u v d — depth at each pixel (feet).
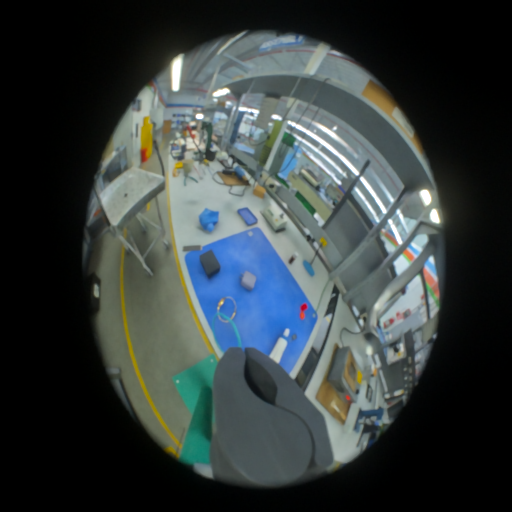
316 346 4.346
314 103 1.024
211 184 1.979
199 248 1.176
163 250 3.356
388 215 0.953
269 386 0.211
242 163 4.785
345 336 1.513
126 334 1.162
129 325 1.383
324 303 1.688
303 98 1.064
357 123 0.672
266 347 0.975
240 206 1.979
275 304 1.282
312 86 0.620
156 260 3.011
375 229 1.215
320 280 1.954
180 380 1.708
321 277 2.020
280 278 1.522
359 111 0.446
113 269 1.446
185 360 2.150
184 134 3.577
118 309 1.219
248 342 0.934
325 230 2.263
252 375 0.275
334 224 2.065
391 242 11.345
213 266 1.077
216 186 2.012
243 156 2.992
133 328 1.463
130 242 2.411
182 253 1.047
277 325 1.152
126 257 2.093
